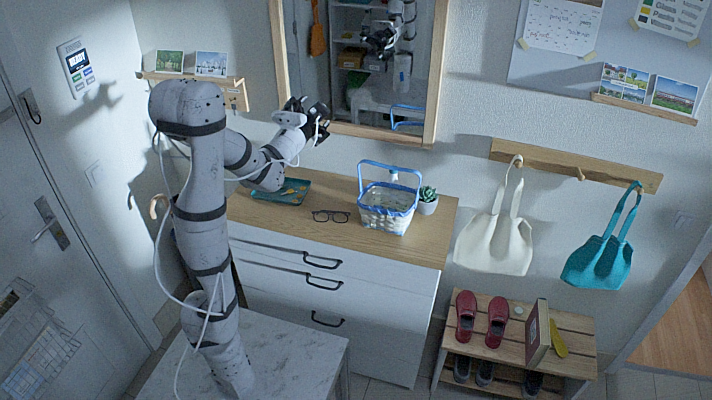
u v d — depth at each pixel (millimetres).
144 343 1934
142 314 1872
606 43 1013
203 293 791
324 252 1398
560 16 1015
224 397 939
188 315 754
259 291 1696
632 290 1532
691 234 1280
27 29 1041
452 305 1748
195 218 641
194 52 1483
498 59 1167
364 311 1546
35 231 1239
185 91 565
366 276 1409
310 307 1647
